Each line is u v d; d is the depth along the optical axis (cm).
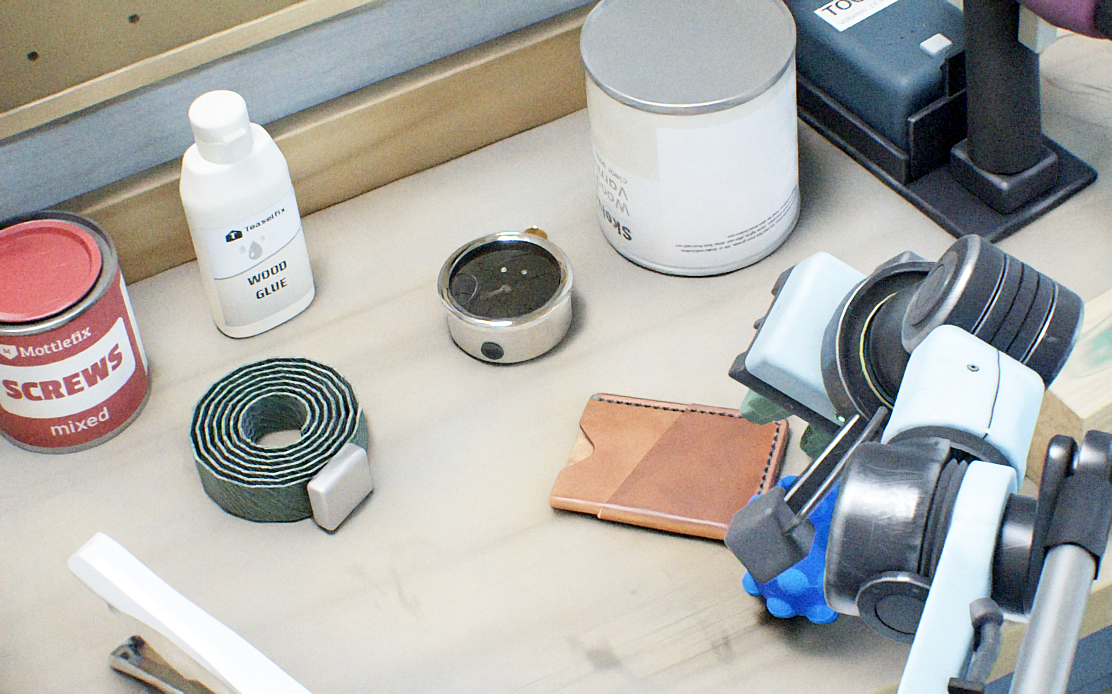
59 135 129.3
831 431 99.7
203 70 130.8
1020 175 131.5
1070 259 131.1
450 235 136.2
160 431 128.1
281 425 127.1
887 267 93.8
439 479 124.3
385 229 136.9
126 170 132.8
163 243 134.7
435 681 115.9
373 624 118.5
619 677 115.2
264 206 126.7
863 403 93.2
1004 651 116.2
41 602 121.0
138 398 128.5
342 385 125.5
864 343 93.6
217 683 109.8
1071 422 115.1
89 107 129.0
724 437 123.1
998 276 85.5
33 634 119.7
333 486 120.6
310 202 137.6
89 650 118.7
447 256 135.1
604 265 133.6
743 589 118.1
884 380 91.8
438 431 126.5
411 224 137.0
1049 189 133.7
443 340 130.8
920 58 132.9
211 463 122.8
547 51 138.3
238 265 128.2
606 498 121.2
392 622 118.5
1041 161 132.1
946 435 81.3
